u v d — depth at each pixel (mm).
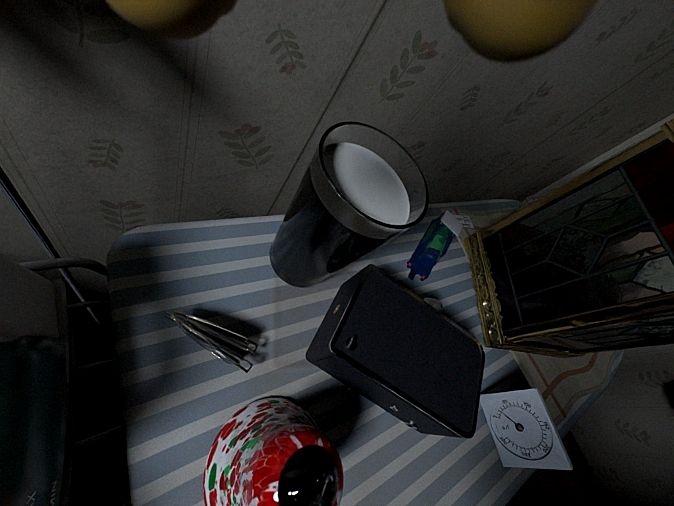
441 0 257
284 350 272
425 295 383
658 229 265
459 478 295
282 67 263
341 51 269
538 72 398
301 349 280
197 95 260
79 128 251
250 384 247
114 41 203
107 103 240
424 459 287
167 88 245
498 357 395
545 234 354
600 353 511
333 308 293
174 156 314
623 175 297
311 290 312
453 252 448
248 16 217
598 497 923
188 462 208
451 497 283
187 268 264
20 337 163
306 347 283
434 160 529
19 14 177
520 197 986
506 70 371
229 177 378
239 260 290
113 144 276
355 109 344
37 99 220
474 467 308
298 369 270
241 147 337
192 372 232
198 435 217
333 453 179
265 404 236
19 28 182
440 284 405
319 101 314
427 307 293
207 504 199
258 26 226
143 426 205
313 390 268
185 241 274
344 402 276
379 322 263
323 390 272
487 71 361
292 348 276
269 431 195
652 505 864
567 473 908
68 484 185
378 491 256
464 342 294
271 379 256
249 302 277
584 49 388
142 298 238
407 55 298
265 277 295
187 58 229
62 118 239
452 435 254
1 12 173
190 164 333
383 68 303
